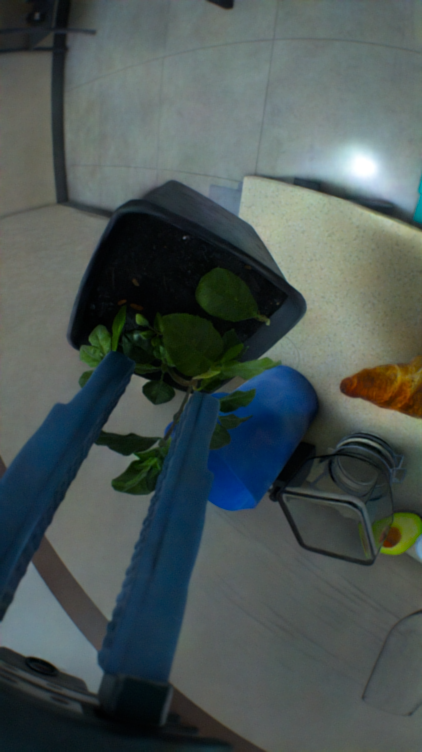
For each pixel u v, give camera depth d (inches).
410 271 8.77
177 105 39.21
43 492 2.52
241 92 31.53
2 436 18.39
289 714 8.01
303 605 12.51
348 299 11.10
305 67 24.04
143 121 45.65
